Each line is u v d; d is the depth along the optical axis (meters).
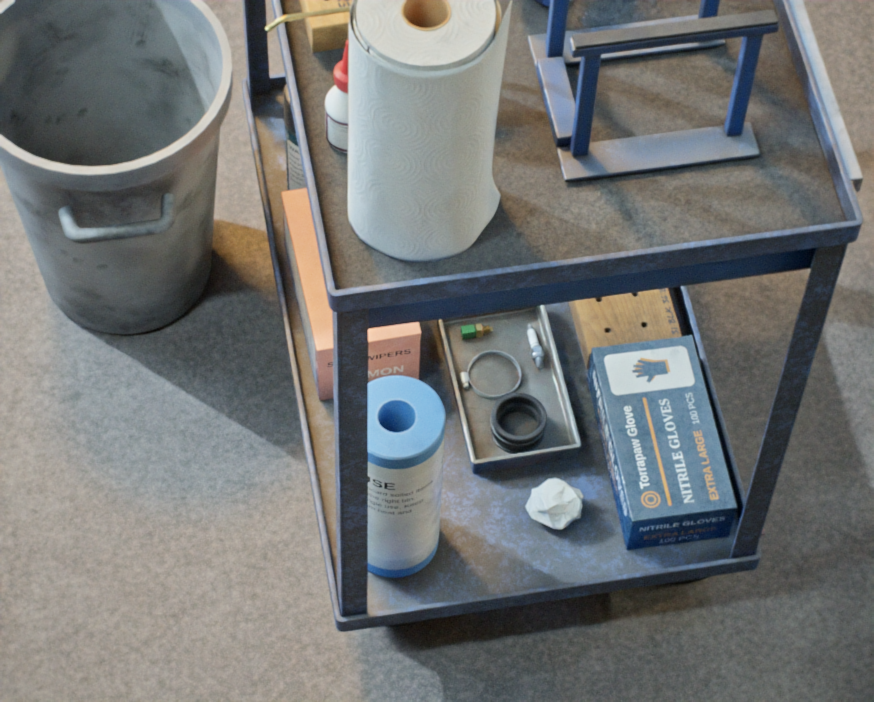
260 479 2.991
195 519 2.959
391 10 1.997
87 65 2.996
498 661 2.866
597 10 2.371
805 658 2.878
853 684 2.862
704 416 2.822
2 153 2.749
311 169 2.227
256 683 2.843
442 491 2.841
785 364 2.417
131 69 3.008
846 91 3.348
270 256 3.173
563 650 2.876
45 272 3.029
